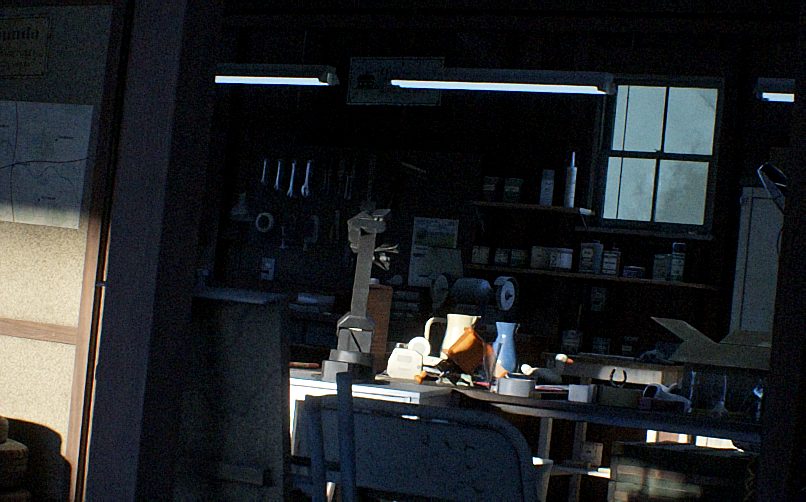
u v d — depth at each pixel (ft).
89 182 22.519
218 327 8.549
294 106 36.227
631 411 16.665
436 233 33.904
